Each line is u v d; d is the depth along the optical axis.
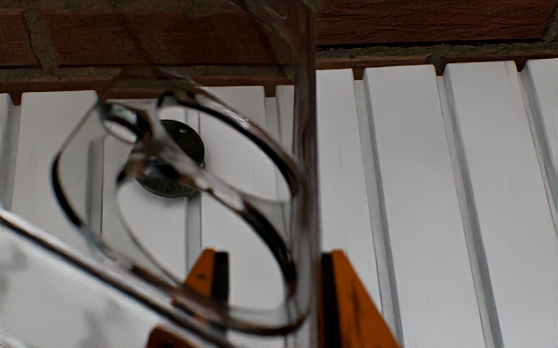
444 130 0.476
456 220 0.448
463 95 0.489
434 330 0.417
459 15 0.621
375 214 0.462
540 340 0.417
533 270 0.435
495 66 0.500
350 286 0.094
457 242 0.442
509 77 0.497
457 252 0.439
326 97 0.484
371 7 0.607
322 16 0.611
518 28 0.638
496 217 0.450
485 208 0.452
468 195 0.462
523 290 0.430
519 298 0.427
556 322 0.422
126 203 0.446
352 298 0.092
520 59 0.671
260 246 0.436
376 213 0.462
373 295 0.425
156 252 0.432
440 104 0.485
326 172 0.460
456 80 0.494
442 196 0.455
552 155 0.471
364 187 0.456
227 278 0.098
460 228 0.446
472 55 0.662
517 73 0.500
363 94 0.501
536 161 0.468
